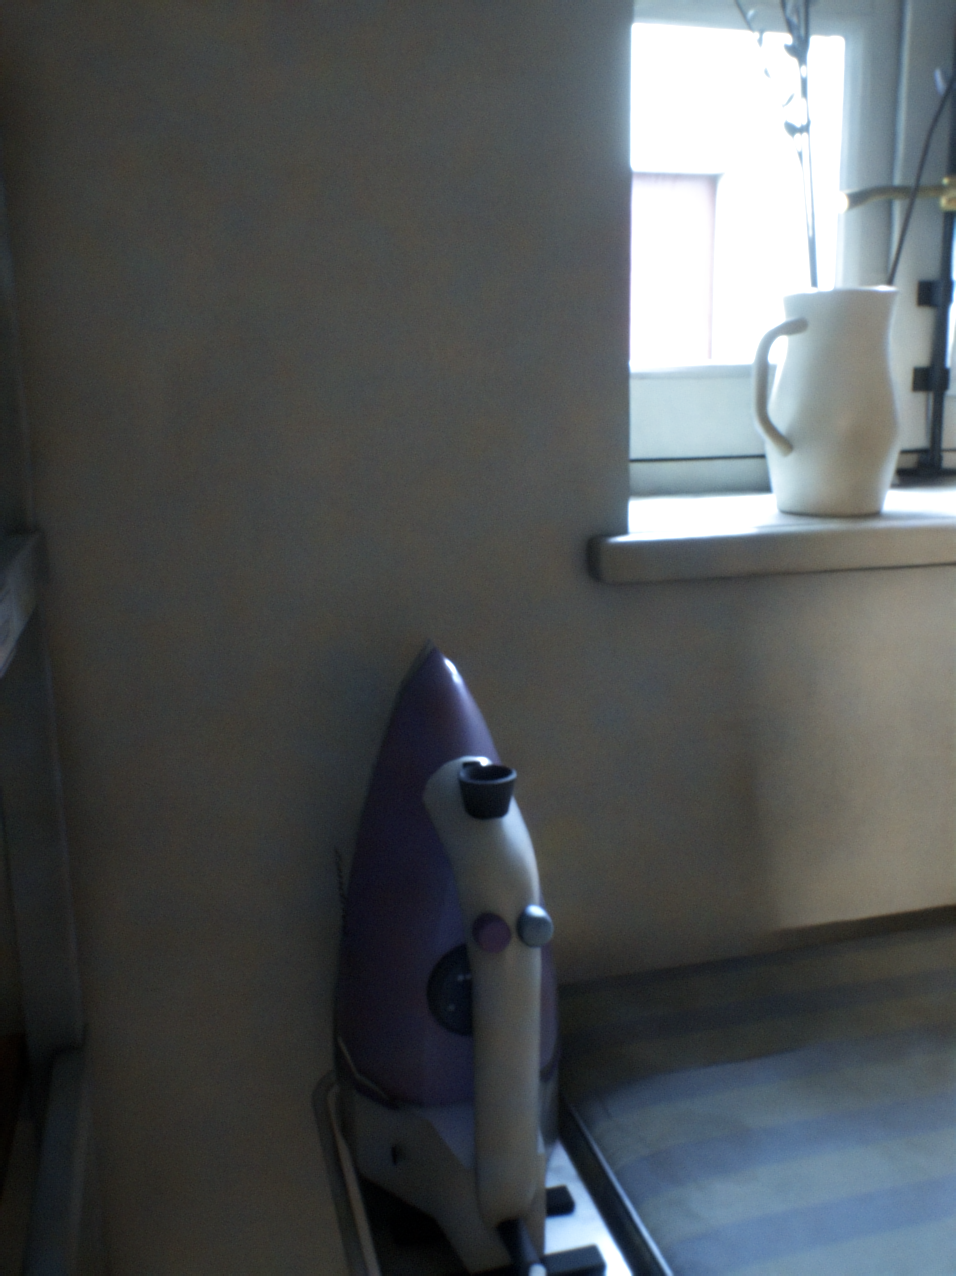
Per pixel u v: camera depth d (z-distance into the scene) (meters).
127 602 0.755
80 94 0.691
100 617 0.752
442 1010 0.569
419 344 0.771
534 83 0.758
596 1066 0.705
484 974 0.510
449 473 0.793
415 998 0.578
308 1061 0.849
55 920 0.708
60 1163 0.618
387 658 0.807
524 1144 0.529
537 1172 0.542
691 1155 0.619
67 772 0.765
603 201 0.785
